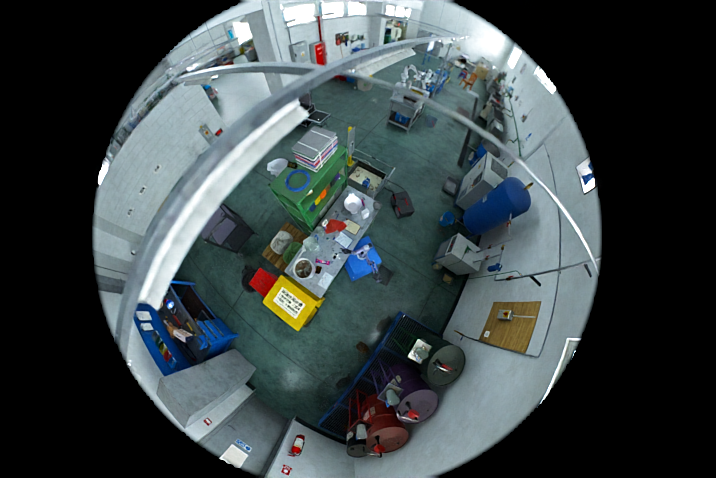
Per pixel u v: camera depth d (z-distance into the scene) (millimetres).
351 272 2978
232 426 1242
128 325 305
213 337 2003
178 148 2516
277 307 1997
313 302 2025
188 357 1673
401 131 4122
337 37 3810
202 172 493
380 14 3134
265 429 1558
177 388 892
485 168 2444
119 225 1721
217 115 2931
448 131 4227
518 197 1592
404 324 2515
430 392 1451
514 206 1664
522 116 2533
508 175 2431
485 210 2187
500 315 1482
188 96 1980
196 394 1041
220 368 1762
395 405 1477
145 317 1492
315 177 1723
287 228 3118
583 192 731
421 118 4367
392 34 6318
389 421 1412
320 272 2159
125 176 1539
